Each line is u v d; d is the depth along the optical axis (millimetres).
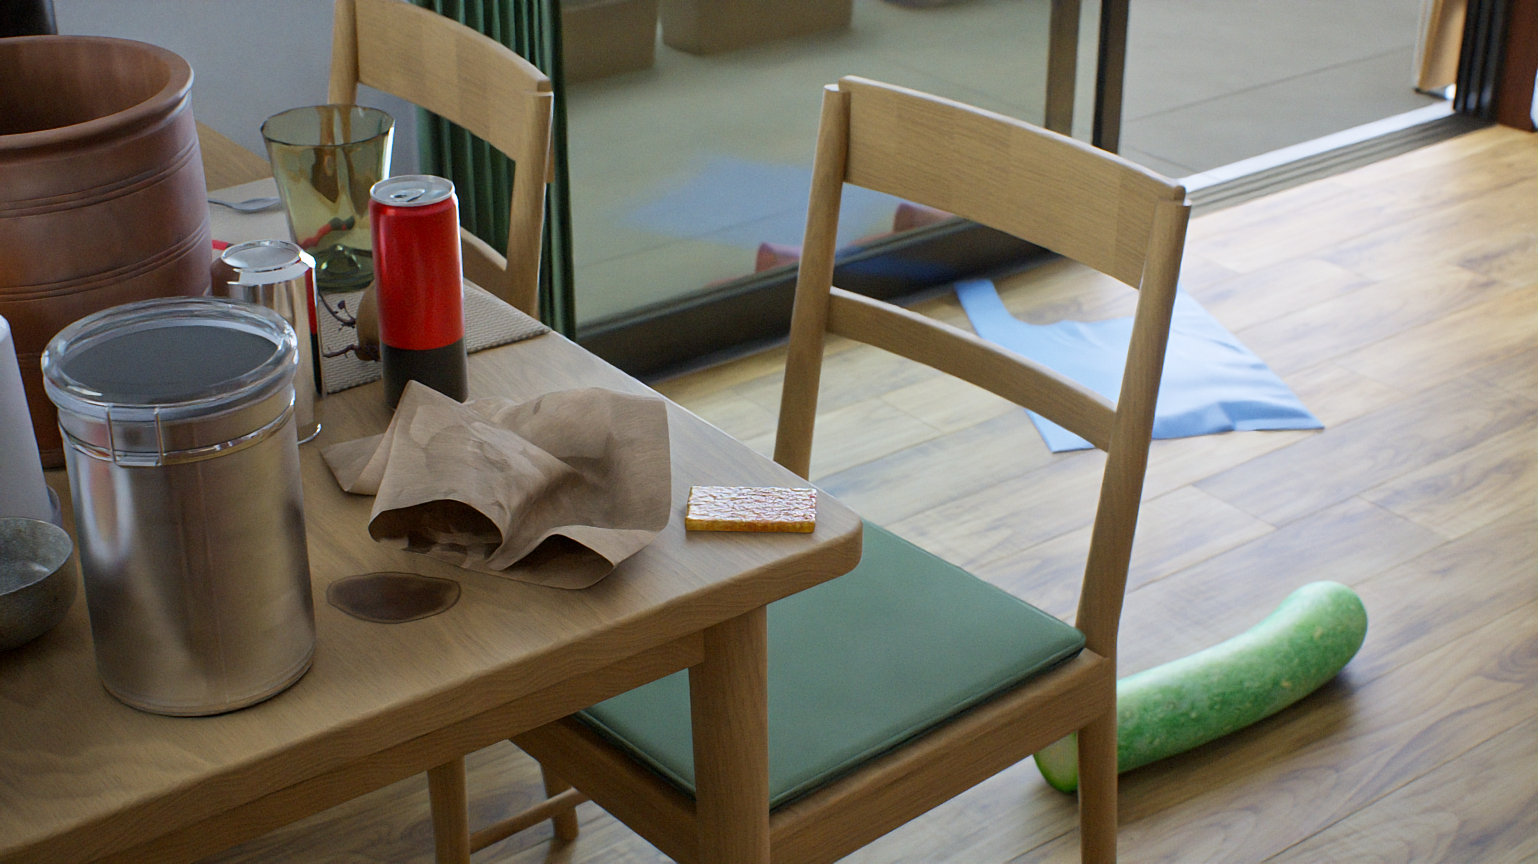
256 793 1161
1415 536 2825
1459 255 3686
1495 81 4260
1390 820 2285
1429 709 2470
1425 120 4312
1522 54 4213
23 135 1336
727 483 1427
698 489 1404
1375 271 3623
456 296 1485
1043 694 1741
